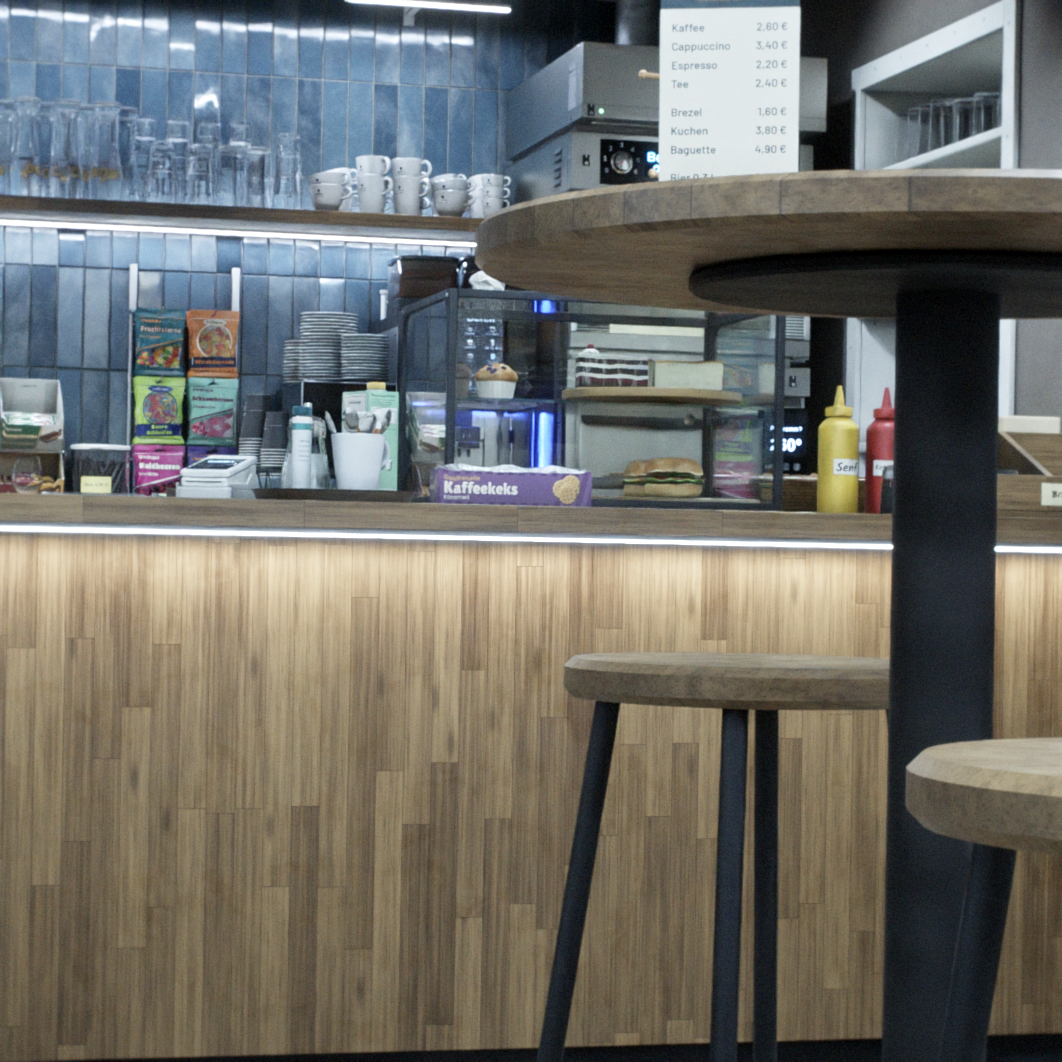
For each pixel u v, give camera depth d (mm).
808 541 4082
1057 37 5328
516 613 4026
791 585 4133
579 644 4050
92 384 6661
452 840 4001
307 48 6797
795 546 4135
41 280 6632
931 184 1529
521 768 4027
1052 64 5349
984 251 1675
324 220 6553
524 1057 4078
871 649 4165
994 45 5760
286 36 6784
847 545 4100
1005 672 4220
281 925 3938
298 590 3946
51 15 6640
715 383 4536
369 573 3972
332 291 6810
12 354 6613
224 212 6493
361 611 3969
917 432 1826
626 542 4069
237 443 6752
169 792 3898
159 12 6705
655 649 4079
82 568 3869
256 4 6765
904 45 6120
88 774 3870
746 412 6269
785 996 4128
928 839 1816
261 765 3931
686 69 2012
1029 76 5454
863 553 4162
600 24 6985
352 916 3964
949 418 1817
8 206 6367
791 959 4131
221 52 6745
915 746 1822
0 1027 3838
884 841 4169
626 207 1620
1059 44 5319
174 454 6587
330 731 3957
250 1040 3926
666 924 4082
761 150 2005
